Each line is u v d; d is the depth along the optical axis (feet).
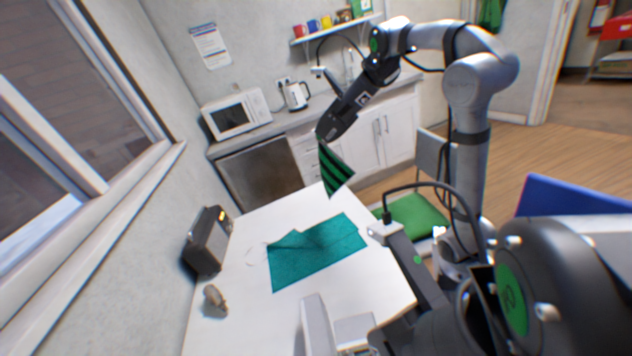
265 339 1.856
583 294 0.200
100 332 1.412
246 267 2.591
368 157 6.553
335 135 2.054
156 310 1.903
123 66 3.179
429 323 0.638
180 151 3.513
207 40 5.656
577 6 8.986
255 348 1.819
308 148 5.809
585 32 9.095
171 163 3.058
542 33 6.296
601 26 8.334
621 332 0.183
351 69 6.899
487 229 1.530
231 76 6.166
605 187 4.781
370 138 6.293
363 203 6.589
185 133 4.340
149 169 2.848
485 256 0.568
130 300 1.707
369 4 6.125
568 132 6.660
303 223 2.961
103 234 1.651
